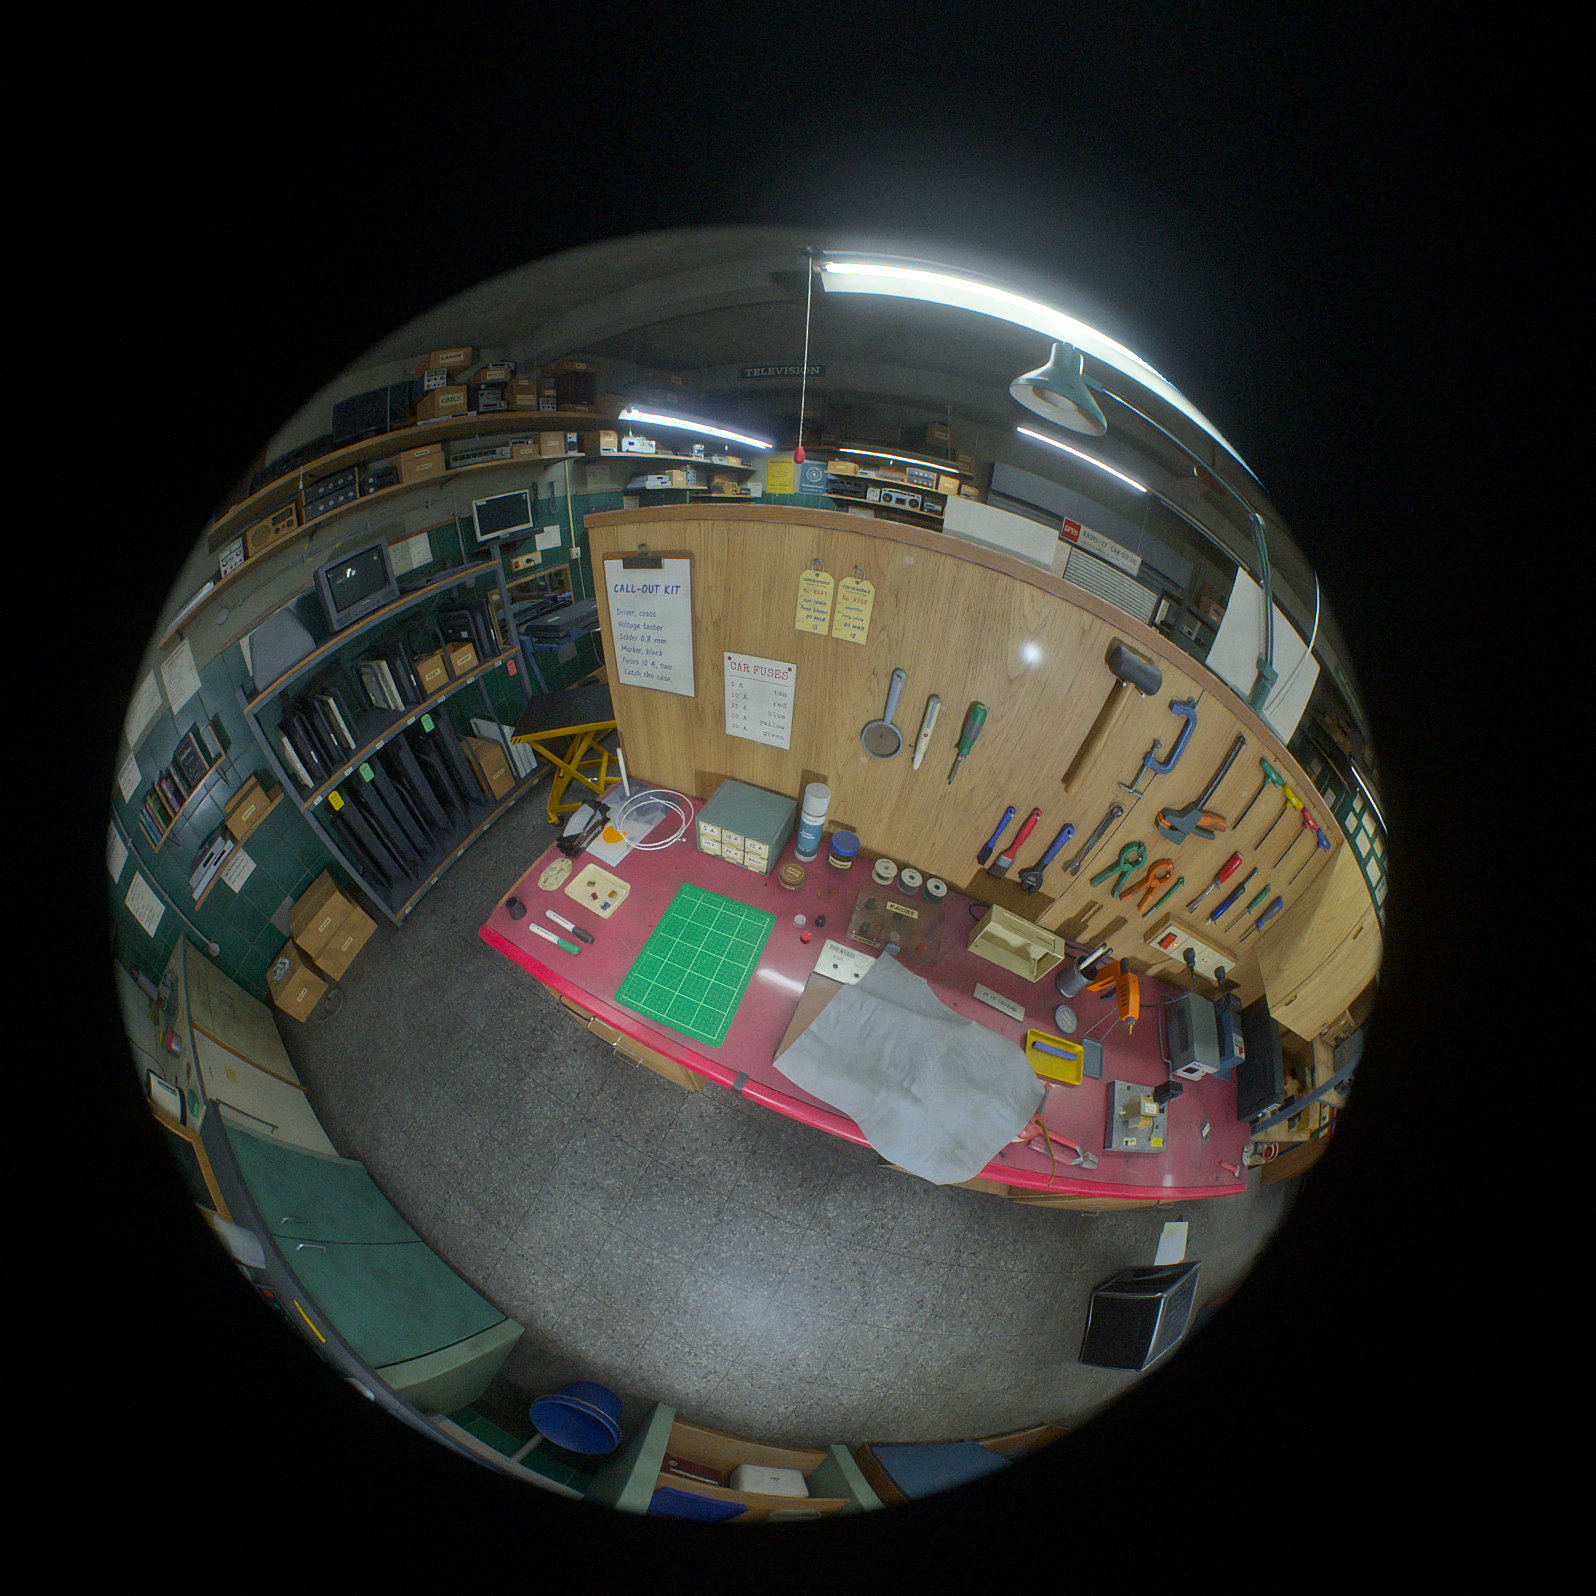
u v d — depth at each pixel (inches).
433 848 76.33
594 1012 27.02
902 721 26.21
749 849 33.66
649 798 41.24
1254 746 11.10
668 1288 34.12
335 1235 15.92
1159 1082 21.17
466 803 86.03
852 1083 21.65
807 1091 22.42
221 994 27.43
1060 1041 24.82
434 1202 35.65
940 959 30.42
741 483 138.21
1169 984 27.38
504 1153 43.52
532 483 64.54
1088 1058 23.90
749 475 133.78
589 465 74.89
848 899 34.00
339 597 32.69
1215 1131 15.65
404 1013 54.61
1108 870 24.49
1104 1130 19.81
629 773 43.52
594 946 30.23
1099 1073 22.89
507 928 30.69
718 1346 28.44
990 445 81.36
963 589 17.90
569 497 76.94
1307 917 10.10
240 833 32.06
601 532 23.47
